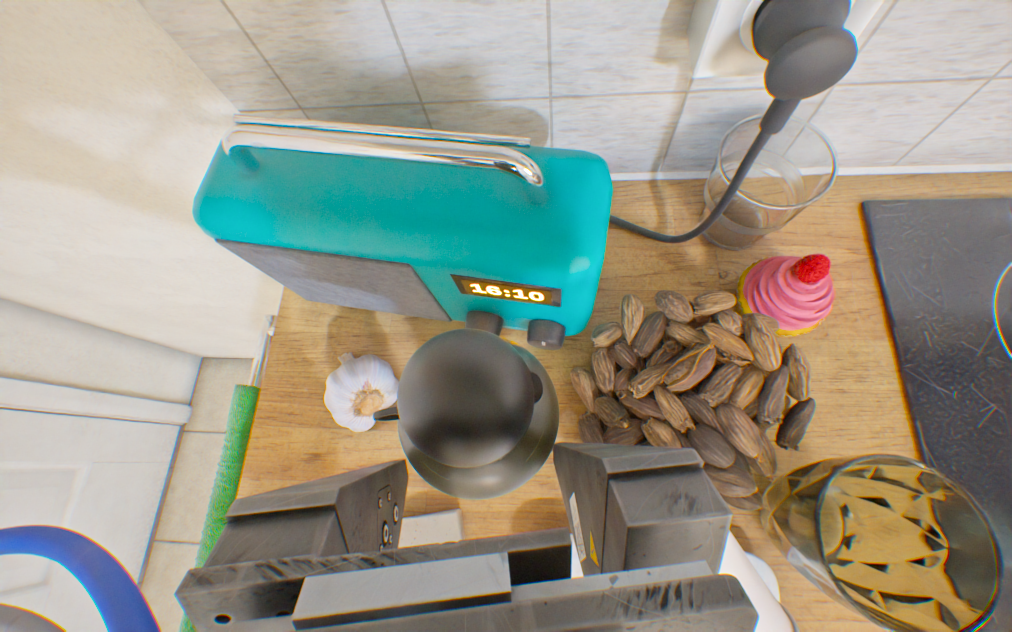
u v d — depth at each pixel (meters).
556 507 0.334
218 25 0.287
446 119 0.358
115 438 1.139
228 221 0.264
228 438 0.448
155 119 0.385
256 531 0.101
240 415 0.452
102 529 1.109
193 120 0.384
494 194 0.246
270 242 0.269
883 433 0.328
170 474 1.298
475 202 0.246
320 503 0.105
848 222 0.383
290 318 0.407
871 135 0.355
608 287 0.386
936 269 0.356
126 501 1.169
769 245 0.383
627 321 0.306
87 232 0.600
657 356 0.293
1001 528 0.297
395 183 0.255
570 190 0.242
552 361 0.370
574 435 0.349
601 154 0.390
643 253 0.393
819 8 0.201
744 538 0.315
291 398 0.382
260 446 0.372
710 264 0.383
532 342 0.315
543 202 0.240
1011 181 0.380
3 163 0.457
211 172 0.274
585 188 0.243
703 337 0.287
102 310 0.955
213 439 1.320
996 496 0.303
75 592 1.048
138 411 1.185
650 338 0.297
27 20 0.299
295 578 0.086
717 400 0.273
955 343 0.337
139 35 0.306
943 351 0.336
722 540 0.103
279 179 0.265
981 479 0.307
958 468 0.310
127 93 0.358
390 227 0.248
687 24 0.272
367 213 0.250
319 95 0.339
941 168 0.386
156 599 1.193
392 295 0.317
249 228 0.264
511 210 0.242
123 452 1.160
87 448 1.071
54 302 0.914
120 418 1.150
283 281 0.334
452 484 0.177
